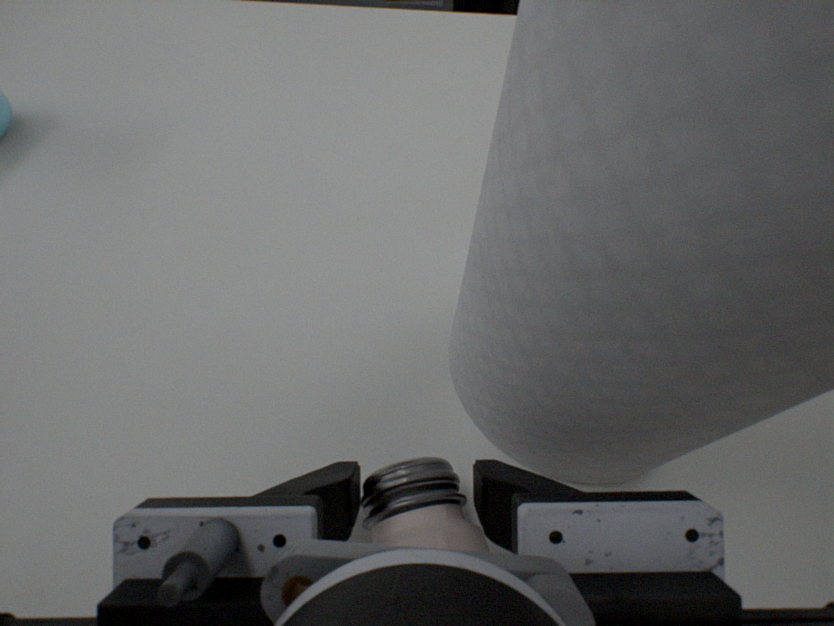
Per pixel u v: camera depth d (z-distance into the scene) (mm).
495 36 420
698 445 132
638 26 58
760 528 175
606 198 76
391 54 393
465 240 262
